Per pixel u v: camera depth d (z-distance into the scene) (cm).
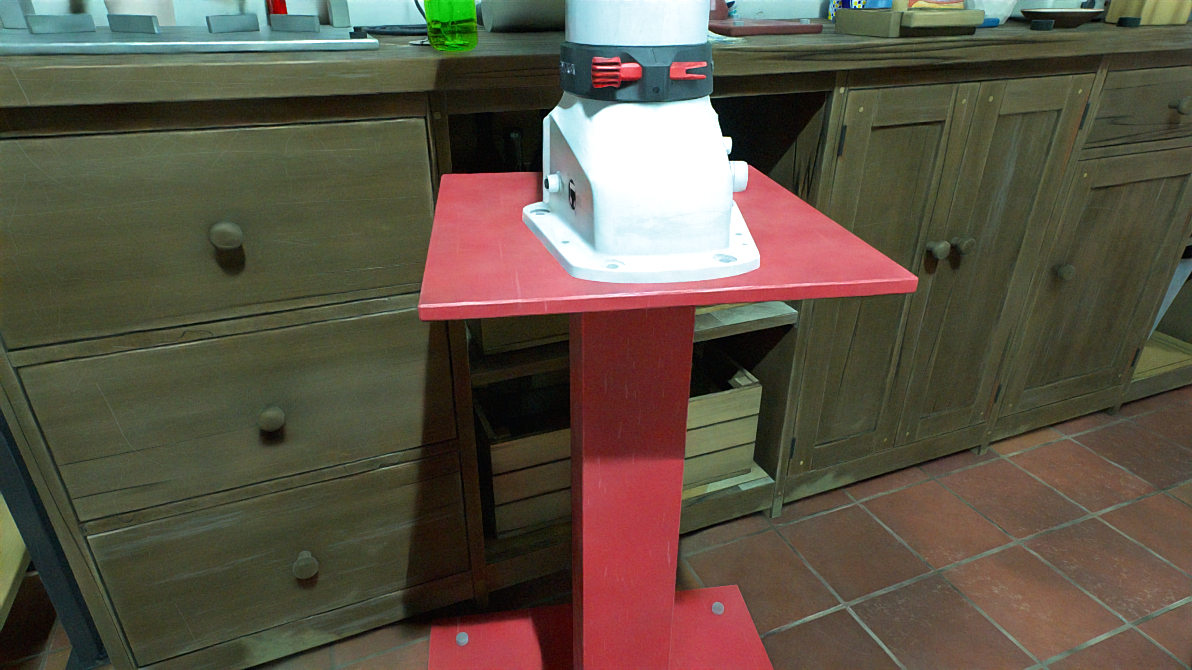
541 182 71.3
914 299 126.6
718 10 122.7
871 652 110.1
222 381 85.1
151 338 80.0
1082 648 111.4
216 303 81.1
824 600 119.2
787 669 107.3
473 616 114.0
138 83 67.8
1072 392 159.5
